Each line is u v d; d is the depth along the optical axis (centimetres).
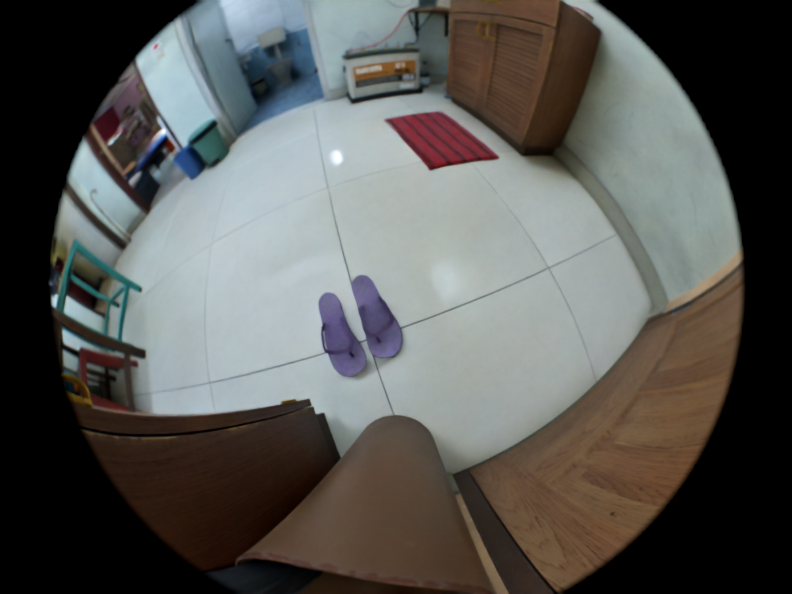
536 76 41.2
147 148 150.8
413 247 62.3
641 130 25.1
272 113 128.5
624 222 55.7
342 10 49.2
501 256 59.8
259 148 99.1
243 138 113.5
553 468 22.3
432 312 54.7
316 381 49.2
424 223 65.5
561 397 42.6
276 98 155.0
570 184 73.2
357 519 8.3
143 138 137.4
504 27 32.0
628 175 44.1
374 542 6.0
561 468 20.8
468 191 70.5
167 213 91.3
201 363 50.9
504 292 55.5
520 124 65.7
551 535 7.5
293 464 23.5
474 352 50.1
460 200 68.8
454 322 53.3
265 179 82.9
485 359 49.2
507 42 38.2
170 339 54.3
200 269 65.9
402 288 57.6
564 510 10.8
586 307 51.5
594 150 56.0
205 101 67.1
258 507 11.6
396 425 35.9
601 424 24.0
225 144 101.5
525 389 45.0
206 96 64.7
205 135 78.4
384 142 85.7
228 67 72.9
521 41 32.7
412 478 15.9
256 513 10.6
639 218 46.7
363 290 56.5
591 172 64.1
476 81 71.9
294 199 74.3
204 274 64.6
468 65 67.9
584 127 53.9
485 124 91.7
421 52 96.0
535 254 59.5
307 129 100.3
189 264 67.8
